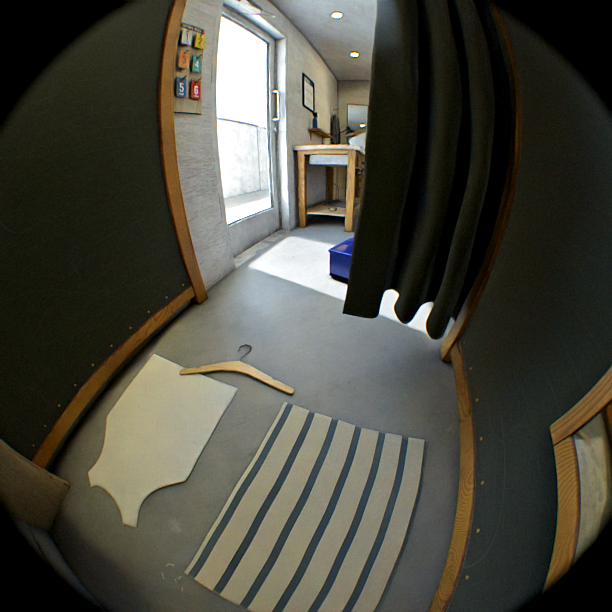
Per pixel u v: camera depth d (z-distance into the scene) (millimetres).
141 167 471
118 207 454
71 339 374
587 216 87
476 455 303
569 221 133
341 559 234
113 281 519
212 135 754
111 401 508
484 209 413
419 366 679
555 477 78
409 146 325
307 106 1496
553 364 174
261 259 1416
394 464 420
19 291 166
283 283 1140
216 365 675
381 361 707
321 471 423
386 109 295
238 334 822
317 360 719
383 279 550
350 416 549
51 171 156
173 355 718
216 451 452
